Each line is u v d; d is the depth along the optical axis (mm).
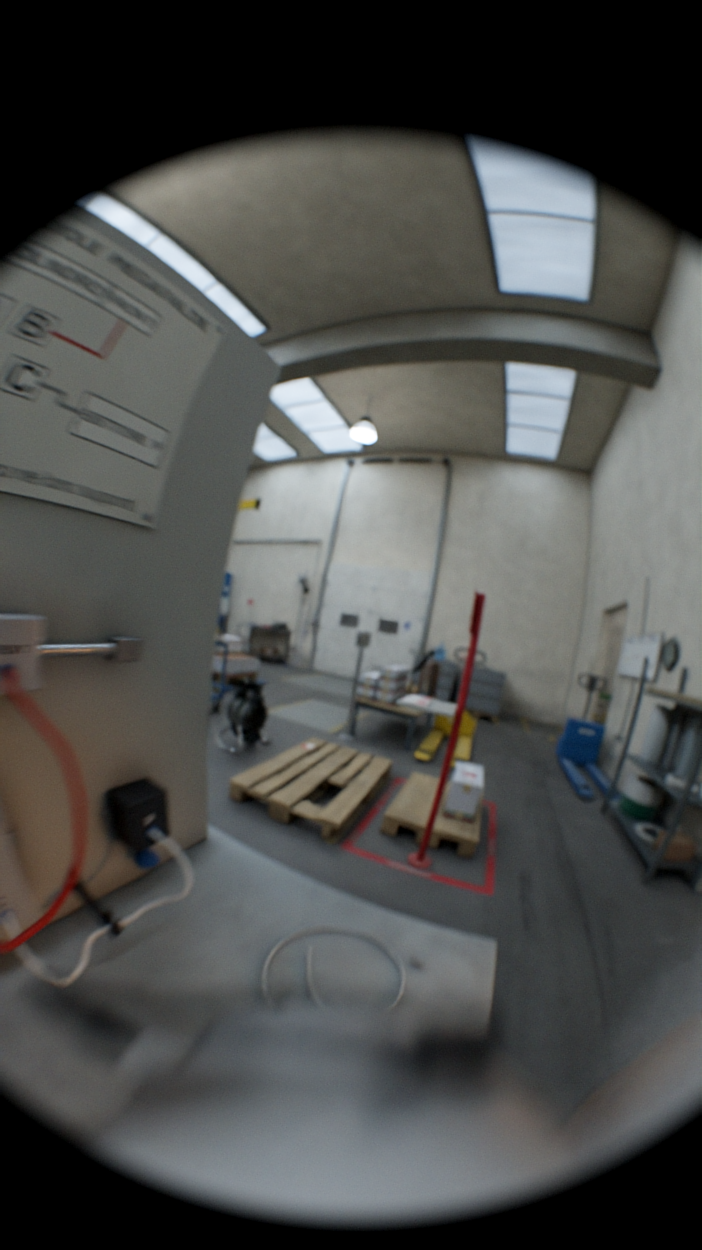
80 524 215
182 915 305
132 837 287
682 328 977
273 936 314
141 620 311
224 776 2290
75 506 202
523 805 2550
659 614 2718
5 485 133
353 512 7825
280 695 5189
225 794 2049
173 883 352
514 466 6275
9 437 117
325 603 8177
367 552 7768
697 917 953
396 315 2846
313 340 3332
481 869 1659
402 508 7361
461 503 6839
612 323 1787
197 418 288
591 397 3396
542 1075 428
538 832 2104
